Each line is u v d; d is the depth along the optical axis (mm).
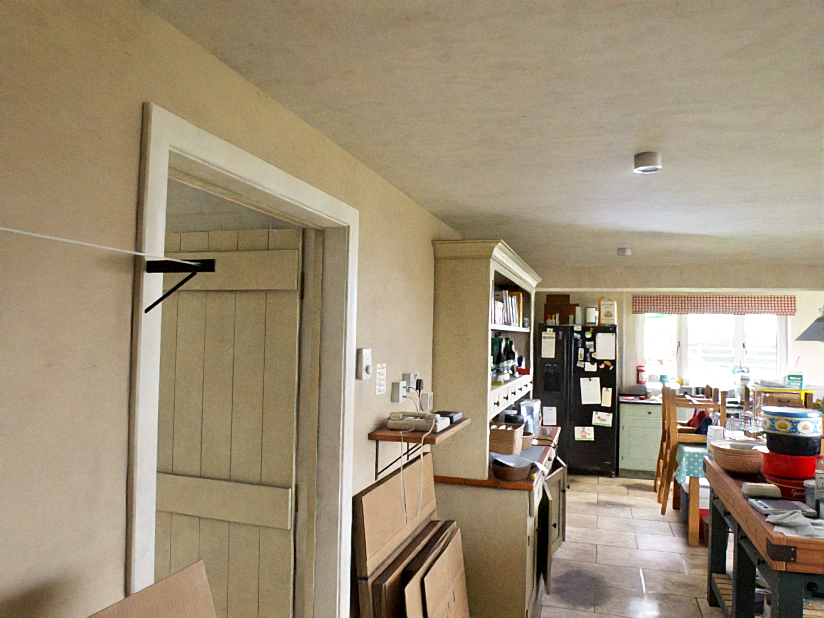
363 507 2105
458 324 3079
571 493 6175
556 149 1973
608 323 7129
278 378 2080
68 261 977
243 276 2121
